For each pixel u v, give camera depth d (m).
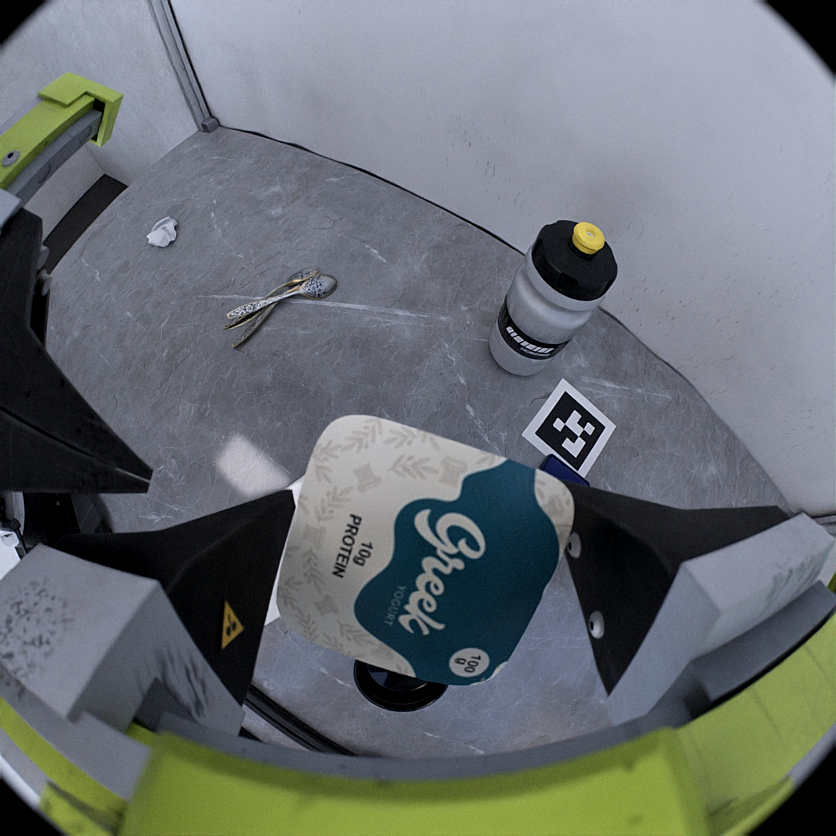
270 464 0.368
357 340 0.405
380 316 0.413
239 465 0.367
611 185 0.269
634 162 0.229
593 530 0.068
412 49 0.248
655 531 0.051
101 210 1.492
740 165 0.150
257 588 0.072
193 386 0.391
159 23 0.243
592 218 0.319
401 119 0.355
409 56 0.259
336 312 0.415
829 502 0.256
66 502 0.311
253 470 0.366
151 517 0.349
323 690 0.303
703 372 0.364
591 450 0.372
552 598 0.331
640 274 0.335
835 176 0.069
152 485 0.359
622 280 0.361
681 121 0.160
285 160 0.499
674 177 0.211
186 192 0.489
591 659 0.308
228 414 0.382
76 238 1.440
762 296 0.221
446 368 0.397
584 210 0.318
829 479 0.242
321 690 0.303
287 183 0.481
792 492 0.326
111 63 0.439
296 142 0.509
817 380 0.206
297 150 0.507
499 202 0.394
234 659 0.055
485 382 0.393
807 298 0.173
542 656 0.313
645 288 0.346
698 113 0.142
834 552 0.325
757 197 0.158
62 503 0.307
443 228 0.451
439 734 0.288
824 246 0.122
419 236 0.446
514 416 0.383
